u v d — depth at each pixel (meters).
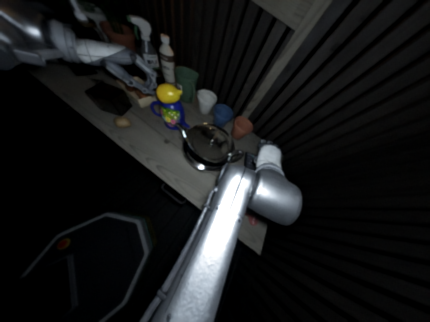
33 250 0.621
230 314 0.667
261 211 0.156
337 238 0.488
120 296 0.513
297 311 0.444
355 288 0.367
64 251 0.519
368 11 0.257
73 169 0.865
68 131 0.979
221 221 0.131
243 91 0.548
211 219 0.133
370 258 0.381
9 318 0.304
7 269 0.563
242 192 0.154
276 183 0.158
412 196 0.390
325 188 0.664
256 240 0.356
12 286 0.332
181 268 0.110
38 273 0.397
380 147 0.417
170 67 0.513
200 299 0.092
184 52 0.572
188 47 0.543
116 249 0.583
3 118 0.859
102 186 0.877
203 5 0.412
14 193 0.698
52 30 0.178
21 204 0.687
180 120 0.420
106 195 0.859
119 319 0.612
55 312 0.397
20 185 0.724
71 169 0.861
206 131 0.372
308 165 0.639
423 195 0.373
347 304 0.360
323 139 0.501
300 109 0.469
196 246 0.117
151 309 0.093
